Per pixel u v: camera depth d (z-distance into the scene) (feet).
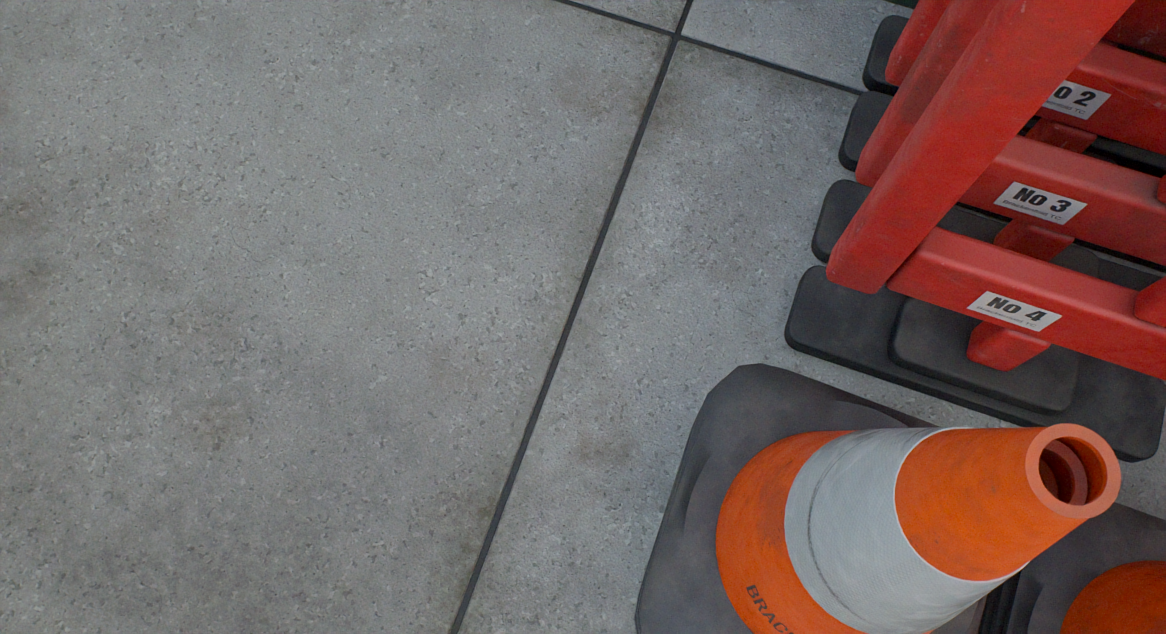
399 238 3.852
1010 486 1.592
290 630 3.425
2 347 3.708
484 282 3.803
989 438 1.719
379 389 3.677
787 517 2.474
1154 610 2.831
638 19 4.150
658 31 4.152
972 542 1.756
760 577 2.687
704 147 3.981
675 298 3.793
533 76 4.066
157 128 3.979
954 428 1.996
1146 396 3.599
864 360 3.627
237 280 3.795
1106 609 3.011
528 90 4.047
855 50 4.118
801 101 4.046
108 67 4.057
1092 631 3.011
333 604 3.452
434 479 3.582
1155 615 2.811
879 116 3.920
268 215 3.875
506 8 4.159
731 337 3.750
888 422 3.127
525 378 3.695
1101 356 3.114
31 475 3.571
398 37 4.113
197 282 3.791
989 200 3.221
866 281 3.165
